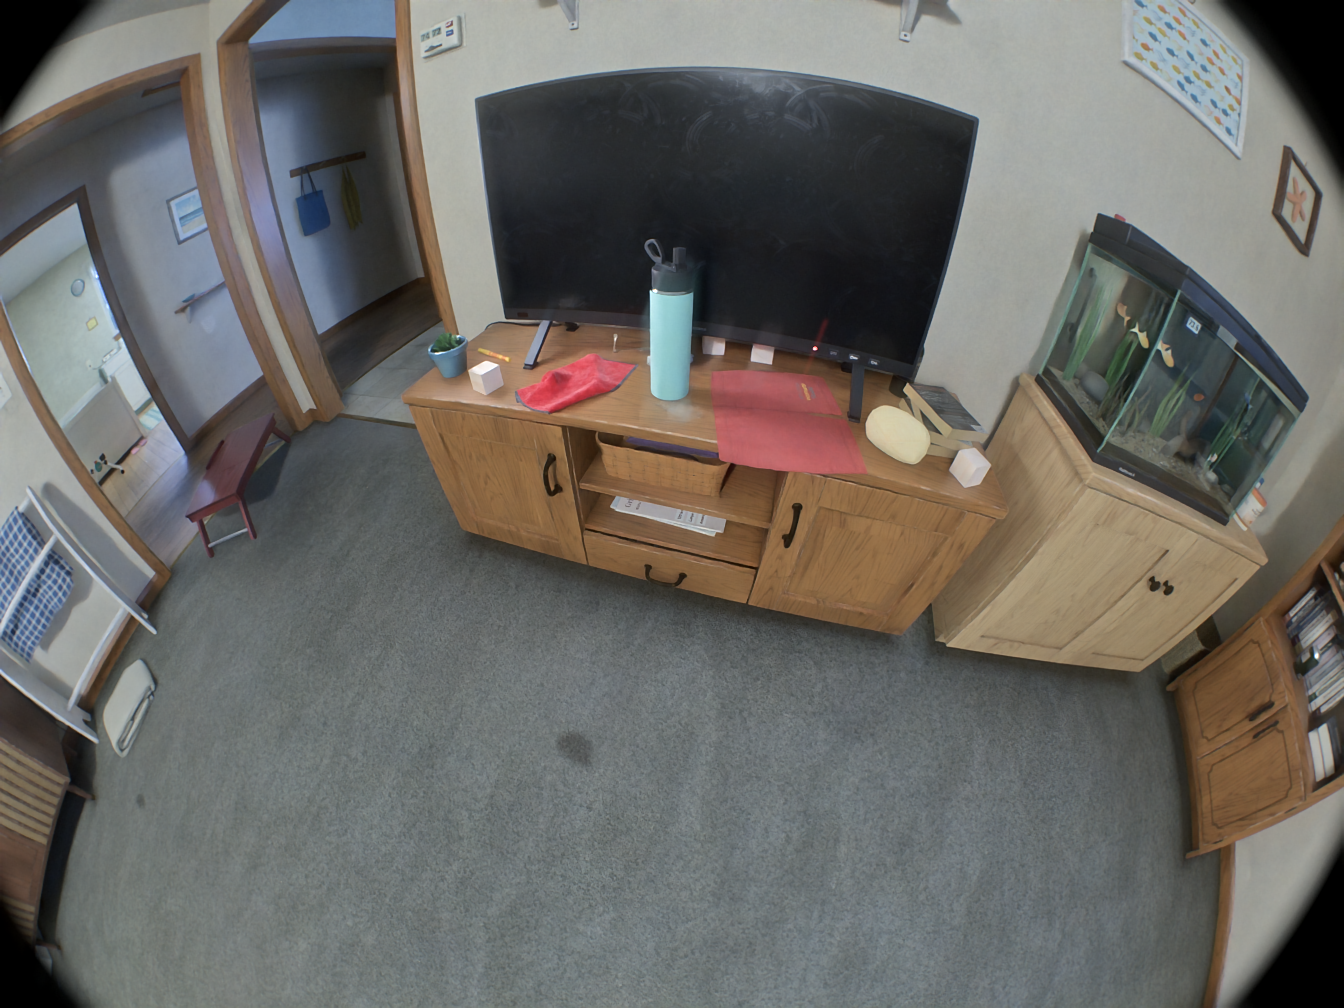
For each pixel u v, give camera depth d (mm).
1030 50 263
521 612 1113
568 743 873
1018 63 303
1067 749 723
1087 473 498
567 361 937
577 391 817
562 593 1160
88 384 1756
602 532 1090
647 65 576
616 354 958
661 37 519
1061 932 362
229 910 373
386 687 929
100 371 1895
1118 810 534
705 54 534
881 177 518
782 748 860
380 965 431
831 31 425
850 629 1071
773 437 730
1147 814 475
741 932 571
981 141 479
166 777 553
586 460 969
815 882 635
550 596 1152
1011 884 518
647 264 774
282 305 1335
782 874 657
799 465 693
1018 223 565
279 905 451
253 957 307
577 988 477
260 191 954
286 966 334
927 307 654
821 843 697
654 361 762
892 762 808
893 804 736
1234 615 572
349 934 465
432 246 1008
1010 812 653
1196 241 295
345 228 2531
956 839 643
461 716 899
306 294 2439
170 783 547
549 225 754
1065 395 598
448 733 865
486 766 819
